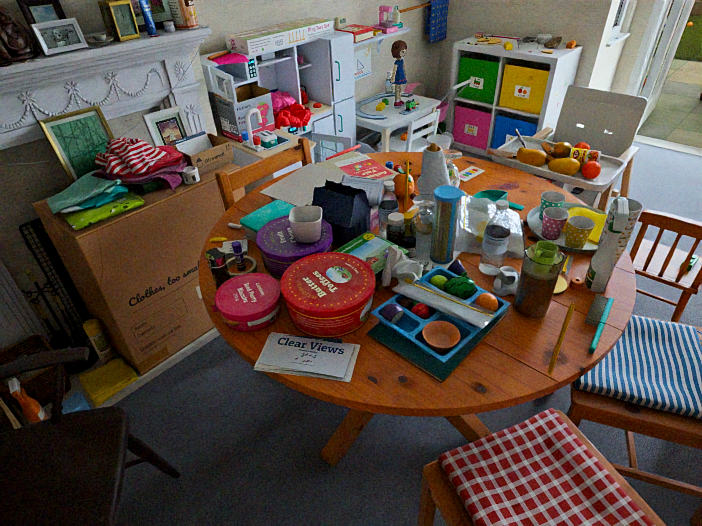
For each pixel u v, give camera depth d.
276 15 2.658
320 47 2.677
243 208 1.609
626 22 3.385
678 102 4.443
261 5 2.565
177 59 1.968
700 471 1.609
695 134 3.844
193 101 2.092
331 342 1.089
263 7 2.579
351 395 0.976
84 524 1.094
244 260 1.355
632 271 1.273
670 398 1.276
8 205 1.774
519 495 1.092
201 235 1.912
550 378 0.999
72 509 1.124
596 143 2.072
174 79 1.991
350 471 1.639
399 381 1.001
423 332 1.051
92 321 1.909
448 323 1.071
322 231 1.306
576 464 1.137
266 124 2.498
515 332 1.106
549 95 3.104
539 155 1.776
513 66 3.205
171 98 2.017
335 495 1.574
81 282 1.834
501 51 3.182
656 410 1.284
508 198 1.608
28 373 1.819
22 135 1.687
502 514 1.052
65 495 1.150
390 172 1.757
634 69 3.528
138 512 1.553
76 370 1.980
